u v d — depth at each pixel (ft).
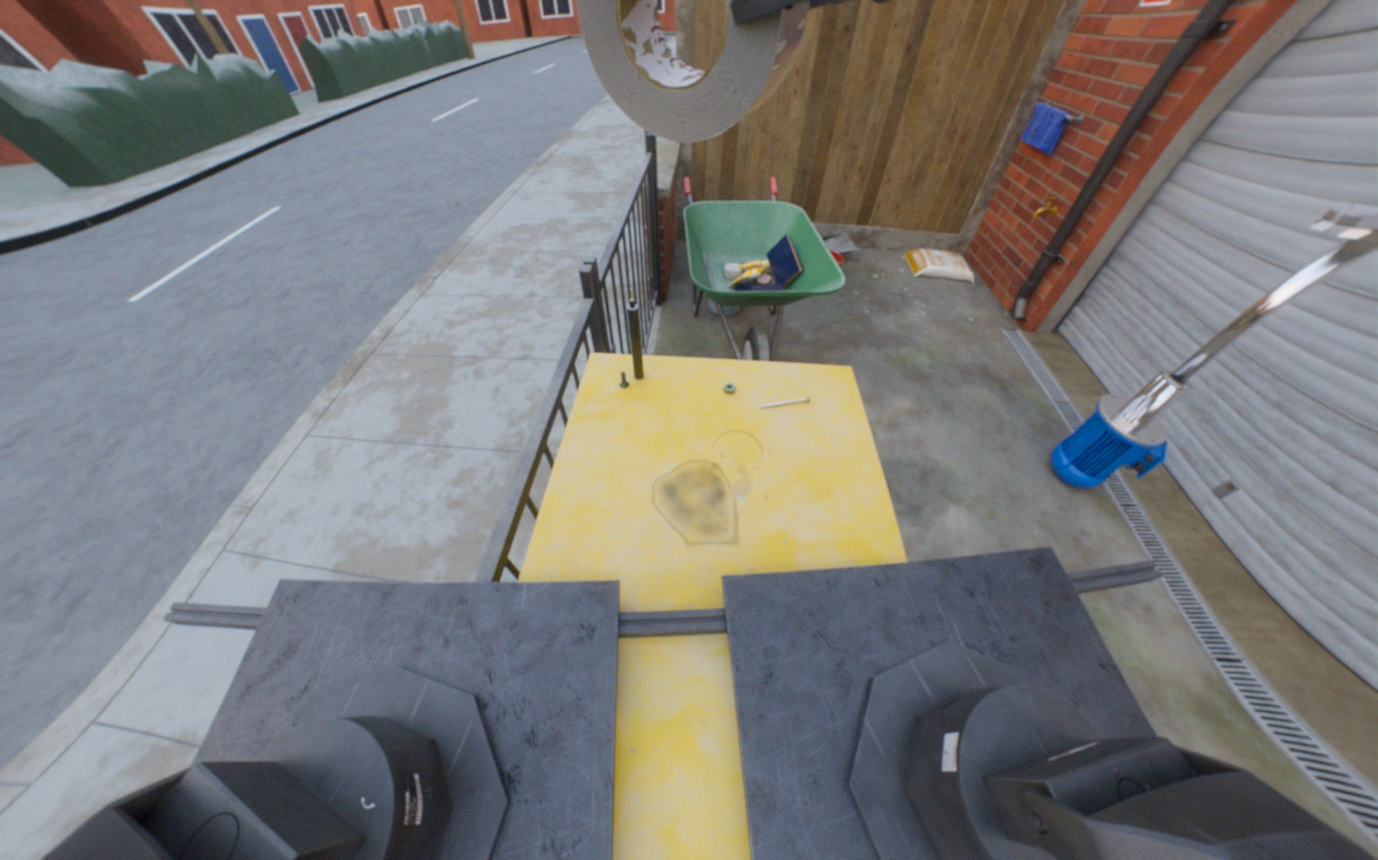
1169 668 3.472
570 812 0.894
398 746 0.818
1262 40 3.860
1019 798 0.619
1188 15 4.205
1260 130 4.041
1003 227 7.716
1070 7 5.517
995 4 5.689
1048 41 5.884
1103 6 5.175
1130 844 0.448
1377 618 3.296
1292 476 3.739
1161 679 3.416
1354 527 3.386
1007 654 1.089
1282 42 3.868
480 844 0.826
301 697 1.035
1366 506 3.340
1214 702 3.257
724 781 0.997
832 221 8.963
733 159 8.212
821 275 5.284
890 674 1.054
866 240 9.168
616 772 1.015
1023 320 7.194
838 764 0.947
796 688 1.068
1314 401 3.627
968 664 1.056
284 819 0.581
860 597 1.225
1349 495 3.416
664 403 1.900
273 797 0.618
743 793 0.978
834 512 1.517
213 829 0.534
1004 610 1.172
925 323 7.352
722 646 1.224
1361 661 3.358
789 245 5.862
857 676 1.080
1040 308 6.843
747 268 6.055
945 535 4.603
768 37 0.662
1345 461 3.442
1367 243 2.521
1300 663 3.444
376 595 1.240
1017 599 1.191
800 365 2.062
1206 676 3.399
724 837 0.917
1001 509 4.795
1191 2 4.186
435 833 0.804
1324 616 3.521
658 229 6.594
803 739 0.988
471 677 1.092
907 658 1.103
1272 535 3.868
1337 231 3.542
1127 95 4.895
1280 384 3.860
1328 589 3.509
